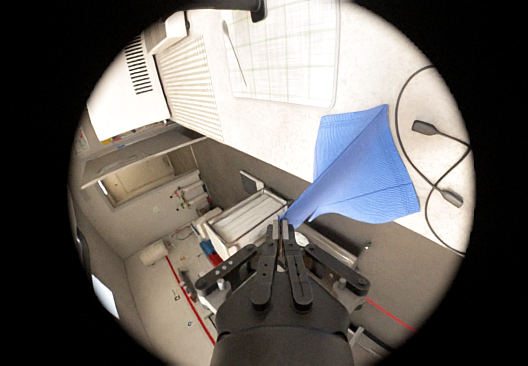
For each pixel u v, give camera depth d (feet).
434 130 0.598
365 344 6.255
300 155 1.252
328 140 0.962
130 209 11.829
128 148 9.716
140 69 2.472
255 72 1.182
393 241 4.222
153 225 13.525
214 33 1.302
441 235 0.761
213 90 1.714
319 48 0.799
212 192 14.505
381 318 5.812
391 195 0.863
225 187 11.592
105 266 9.044
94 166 8.180
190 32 1.537
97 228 10.559
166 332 8.686
